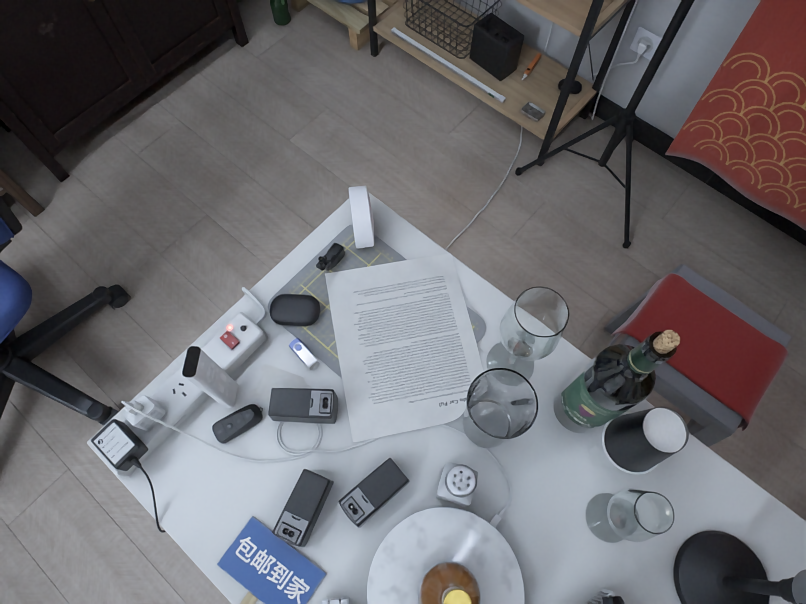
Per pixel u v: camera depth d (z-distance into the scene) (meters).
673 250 1.801
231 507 0.781
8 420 1.570
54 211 1.849
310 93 2.058
